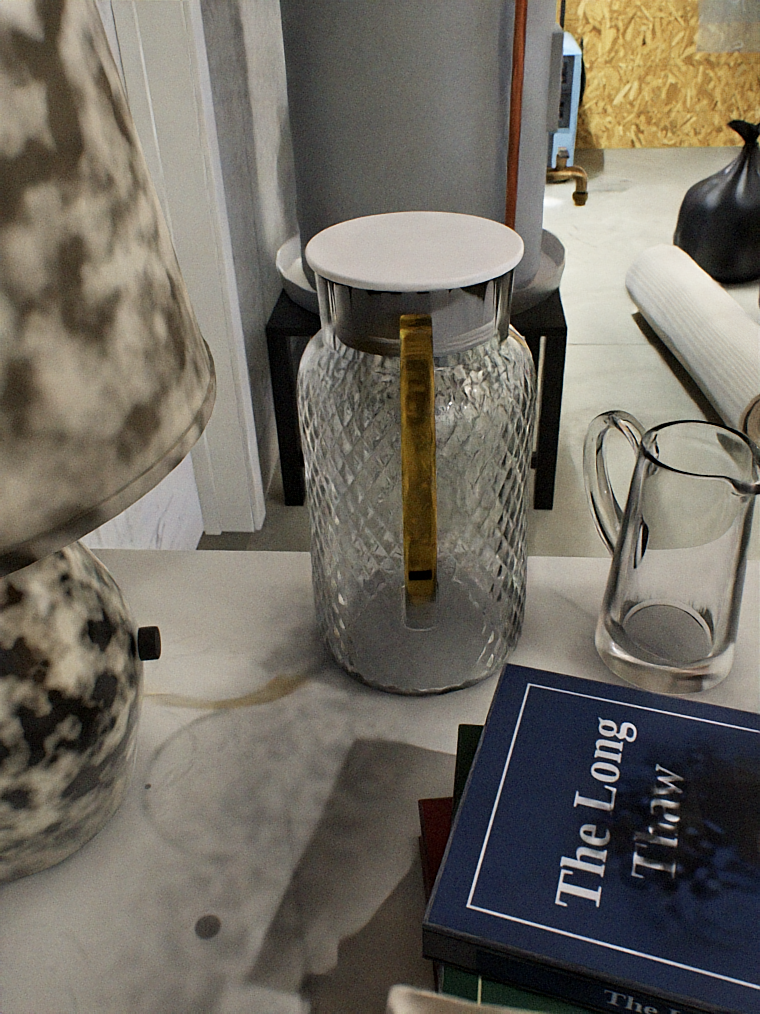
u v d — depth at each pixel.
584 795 0.368
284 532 1.929
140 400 0.300
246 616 0.585
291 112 1.740
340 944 0.402
